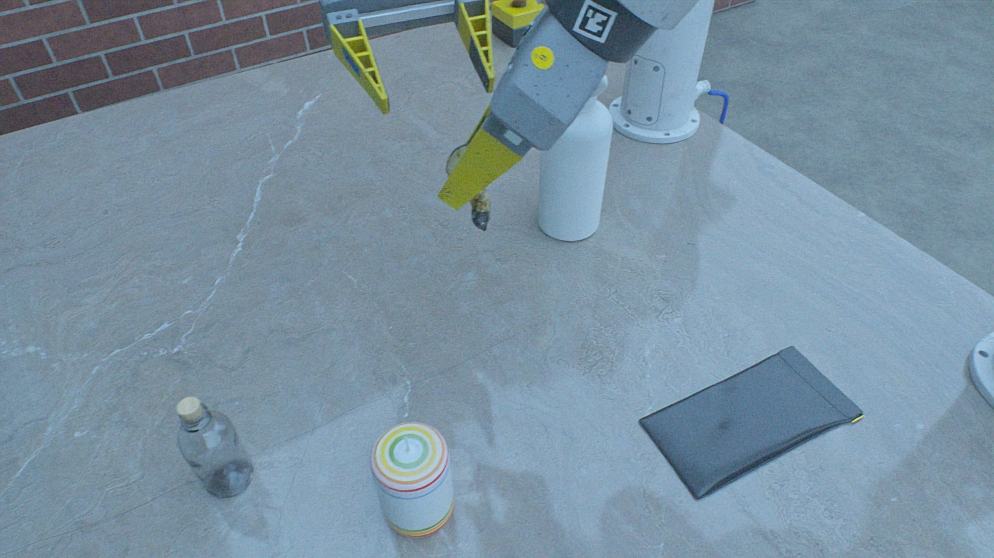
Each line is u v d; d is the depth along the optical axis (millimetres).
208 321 643
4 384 587
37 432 552
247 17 1890
